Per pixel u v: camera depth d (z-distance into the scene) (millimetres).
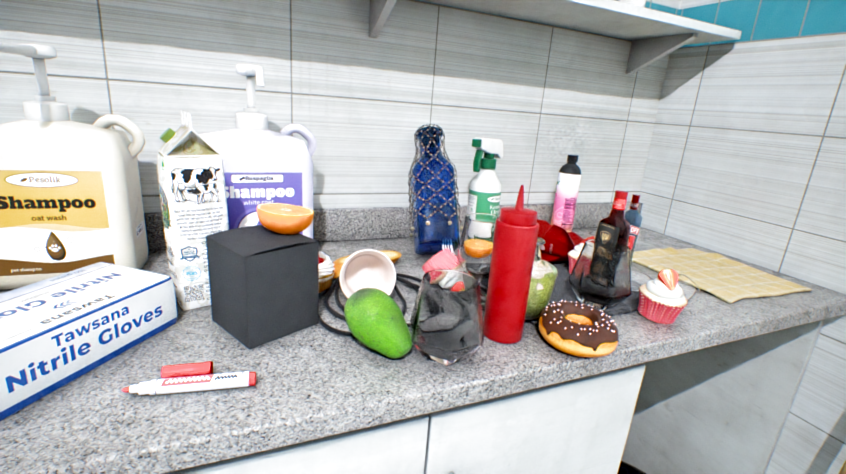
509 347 562
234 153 659
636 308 698
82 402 405
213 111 790
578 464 652
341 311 624
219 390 438
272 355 505
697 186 1129
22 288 478
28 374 390
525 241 529
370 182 950
